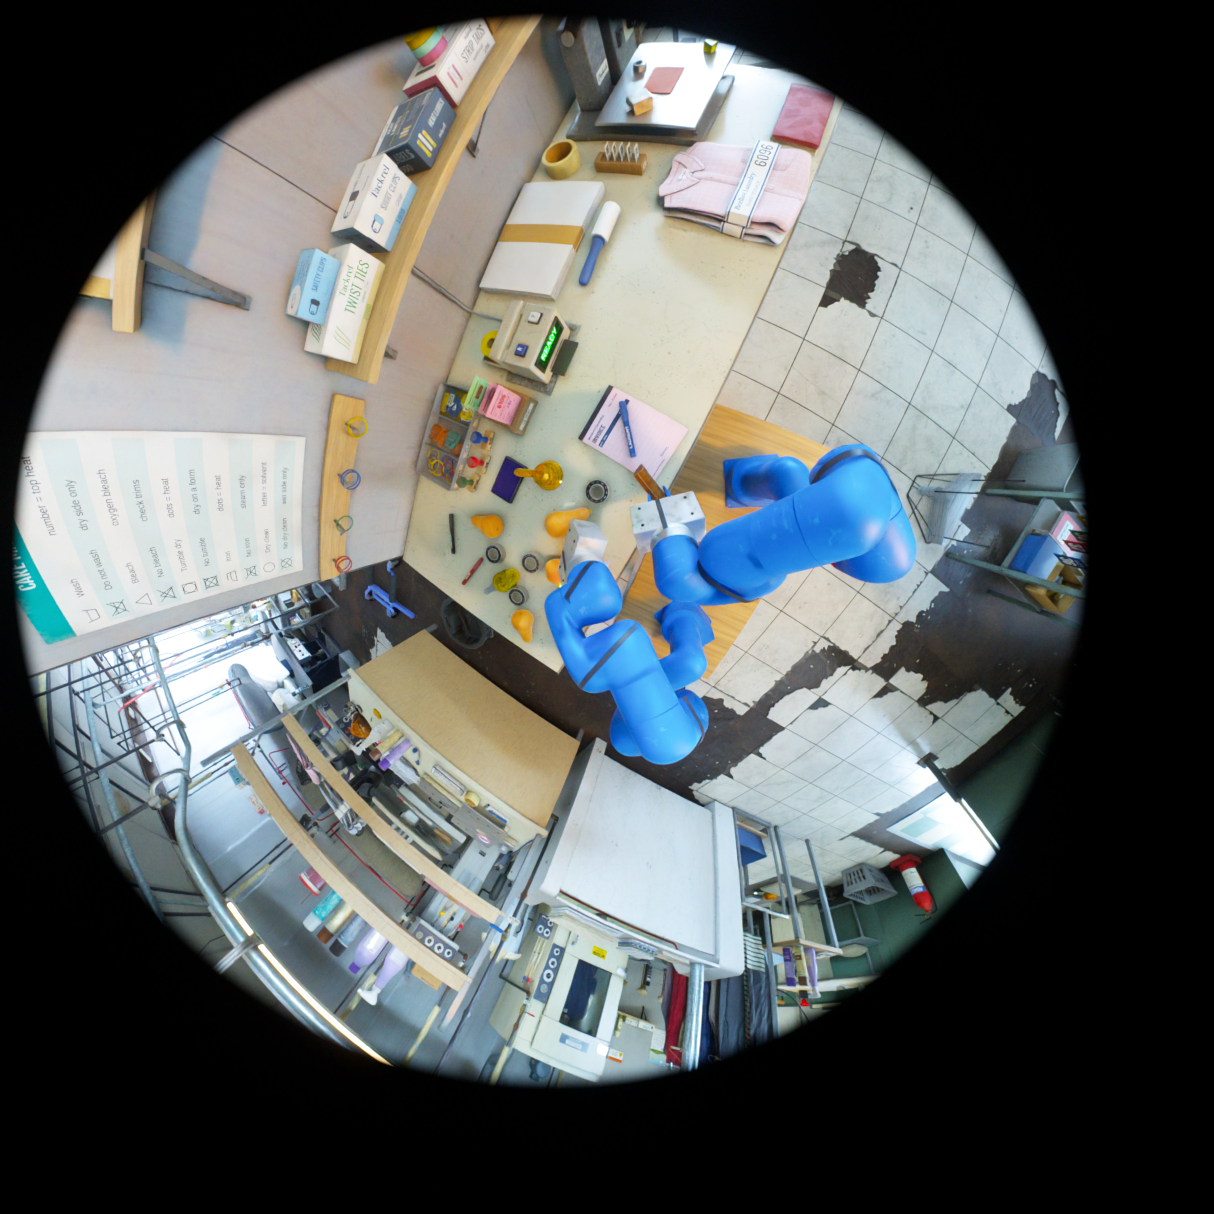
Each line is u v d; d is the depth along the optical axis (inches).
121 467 7.95
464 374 28.05
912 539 6.99
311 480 21.38
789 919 53.29
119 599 9.48
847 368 34.25
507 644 82.06
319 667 125.33
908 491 34.03
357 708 64.07
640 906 37.34
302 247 10.60
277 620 107.61
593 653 13.55
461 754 57.77
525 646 33.73
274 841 68.55
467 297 24.15
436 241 17.46
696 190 13.39
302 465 19.77
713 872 46.18
